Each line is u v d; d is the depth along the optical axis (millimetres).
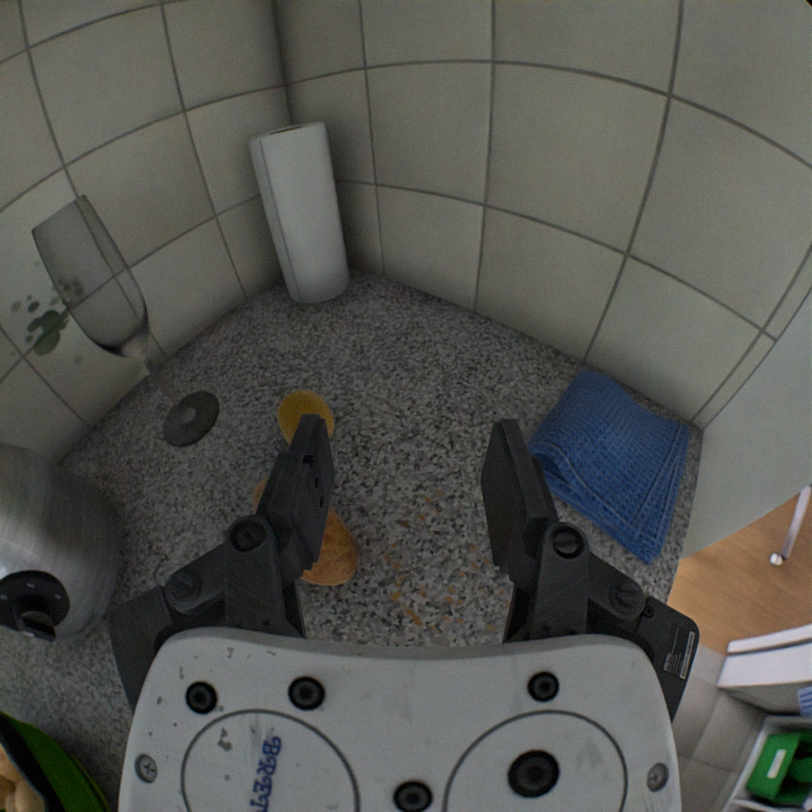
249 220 399
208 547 244
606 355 328
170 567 230
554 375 343
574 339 344
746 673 511
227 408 336
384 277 472
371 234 430
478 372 349
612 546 229
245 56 238
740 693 513
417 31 188
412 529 253
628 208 214
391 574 232
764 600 737
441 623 208
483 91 212
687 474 258
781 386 189
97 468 291
